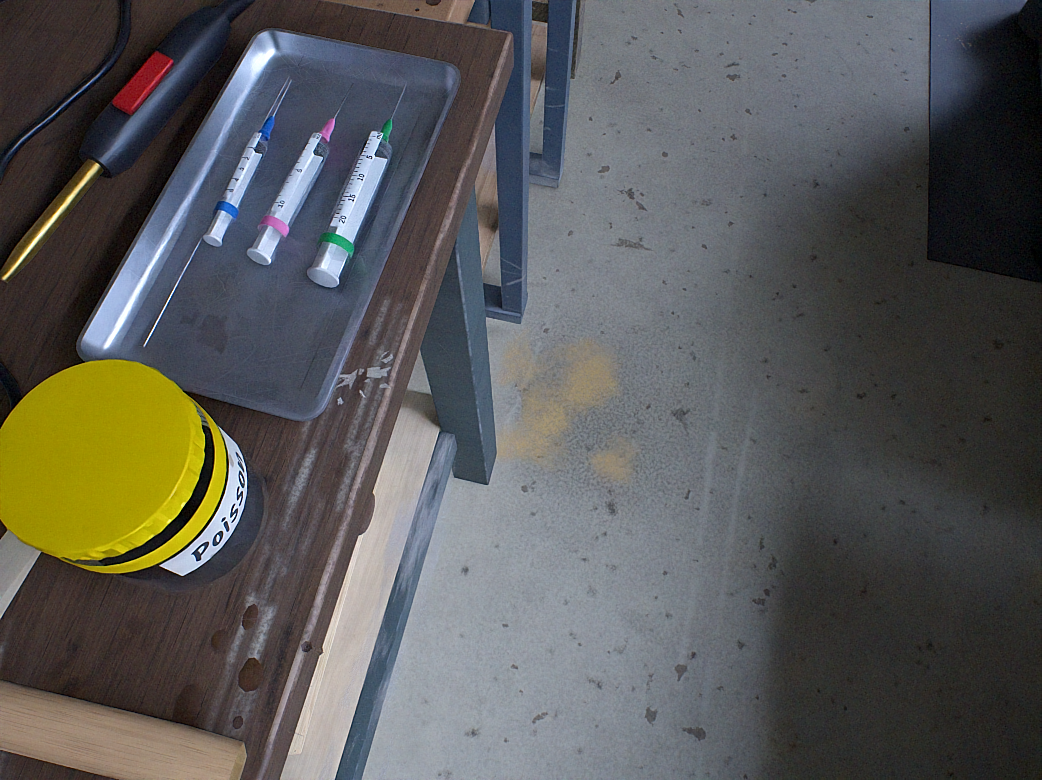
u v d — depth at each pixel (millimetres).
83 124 524
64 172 507
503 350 1460
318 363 447
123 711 350
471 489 1350
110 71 544
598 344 1466
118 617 391
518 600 1273
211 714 373
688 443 1387
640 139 1670
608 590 1281
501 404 1415
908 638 1251
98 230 488
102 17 566
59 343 455
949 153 1657
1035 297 1515
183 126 523
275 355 449
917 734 1191
